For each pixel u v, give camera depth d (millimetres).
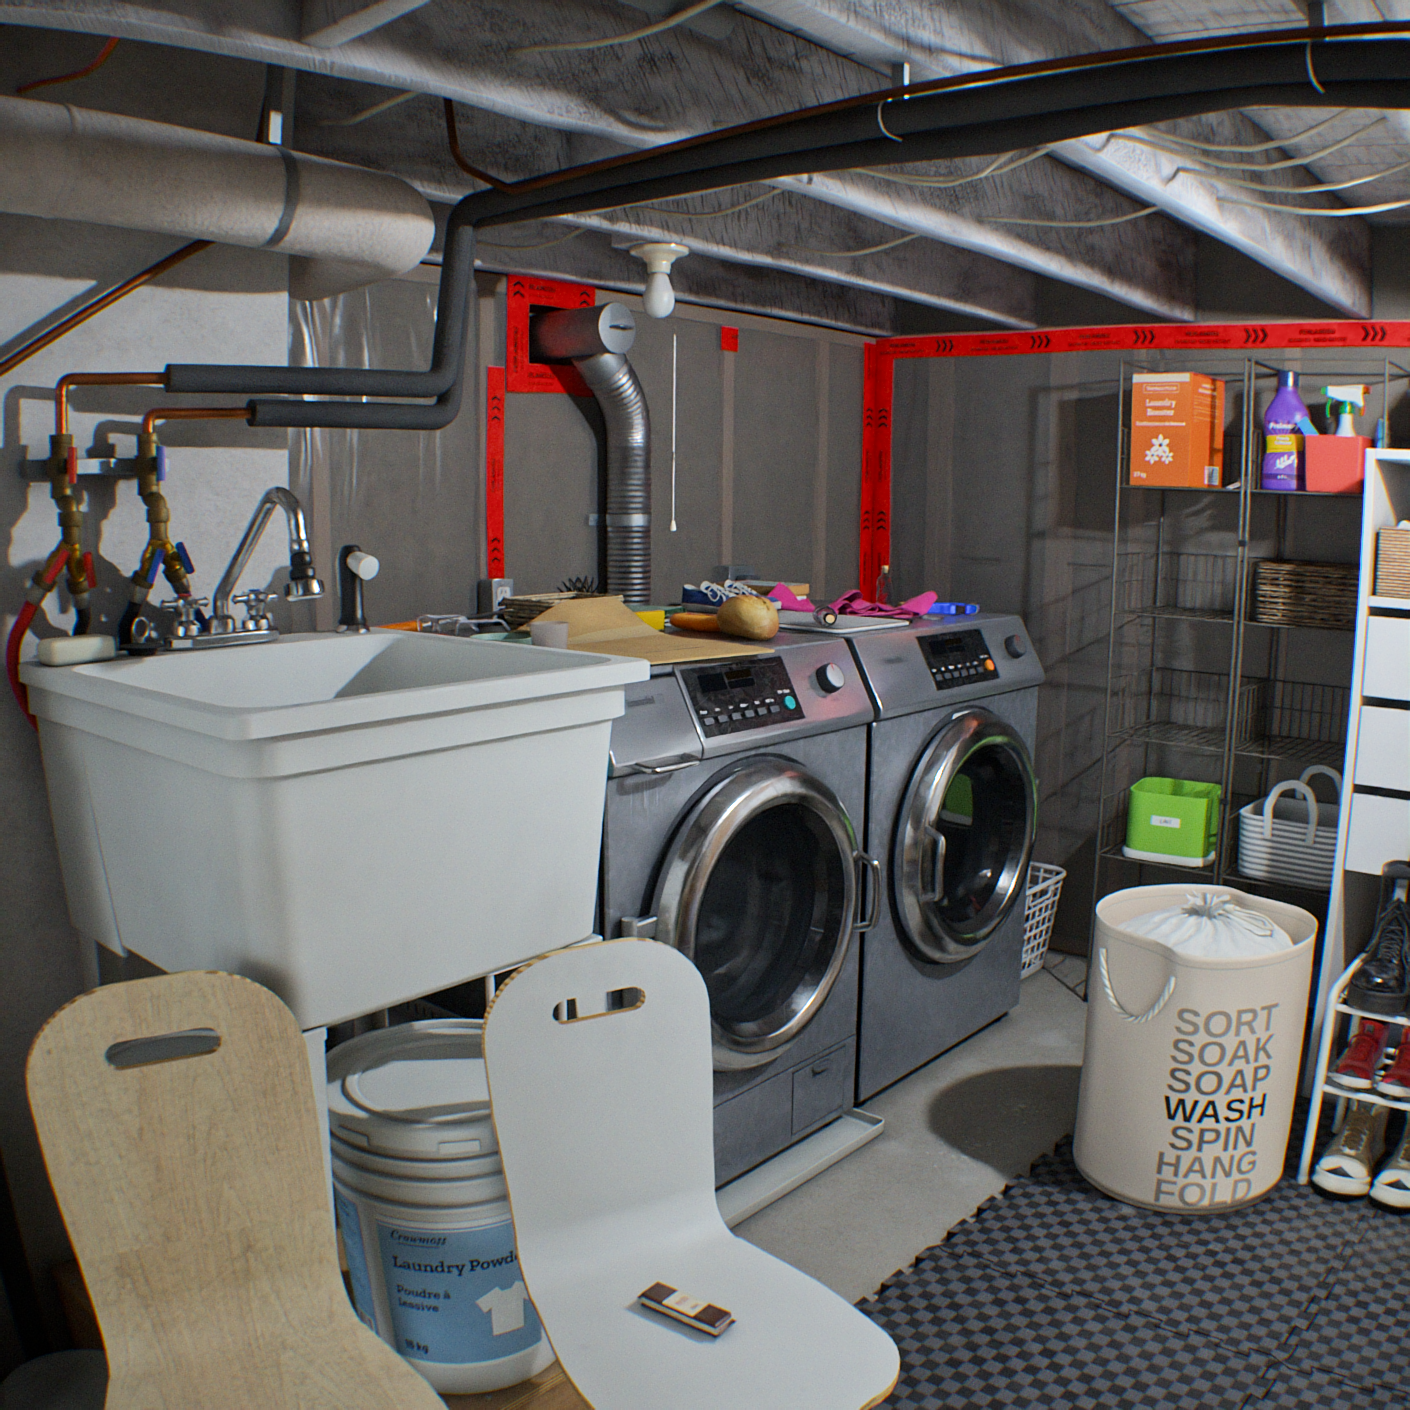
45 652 1412
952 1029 2880
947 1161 2432
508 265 2601
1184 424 2911
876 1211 2251
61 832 1496
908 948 2694
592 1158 1370
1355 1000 2138
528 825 1421
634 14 1571
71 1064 1074
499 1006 1314
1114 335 3269
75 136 1191
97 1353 1333
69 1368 1290
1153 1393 1670
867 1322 1262
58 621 1526
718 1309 1262
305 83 1699
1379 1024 2231
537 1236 1336
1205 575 3191
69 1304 1549
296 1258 1157
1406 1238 2013
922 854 2555
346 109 1760
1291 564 3007
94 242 1483
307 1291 1159
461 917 1370
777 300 3281
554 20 1476
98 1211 1070
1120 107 1163
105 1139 1082
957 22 1336
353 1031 1684
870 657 2499
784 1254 2111
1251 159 2106
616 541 2941
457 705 1286
